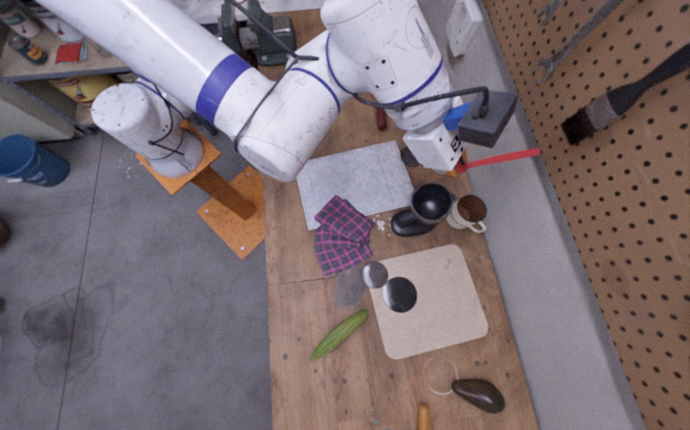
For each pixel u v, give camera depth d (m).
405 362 0.692
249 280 1.613
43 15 1.288
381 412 0.659
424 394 0.671
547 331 0.610
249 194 1.762
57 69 1.372
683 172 0.326
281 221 0.799
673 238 0.343
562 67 0.469
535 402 0.678
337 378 0.680
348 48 0.316
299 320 0.719
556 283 0.569
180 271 1.624
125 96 0.741
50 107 1.596
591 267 0.458
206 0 1.117
